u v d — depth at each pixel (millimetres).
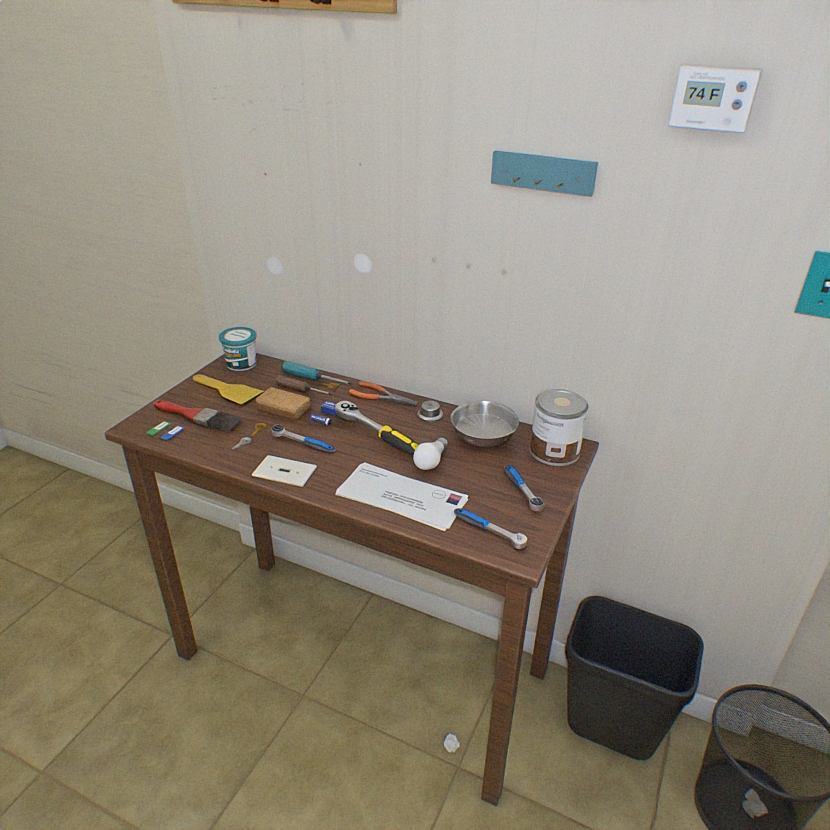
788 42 1063
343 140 1465
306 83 1438
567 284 1406
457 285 1517
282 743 1759
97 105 1758
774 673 1663
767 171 1158
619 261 1337
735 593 1599
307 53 1405
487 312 1518
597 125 1236
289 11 1378
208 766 1707
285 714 1826
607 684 1602
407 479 1407
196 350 2051
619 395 1478
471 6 1230
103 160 1841
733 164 1174
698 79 1111
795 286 1225
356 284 1633
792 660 1671
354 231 1564
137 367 2213
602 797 1656
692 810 1634
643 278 1333
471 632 2055
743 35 1082
